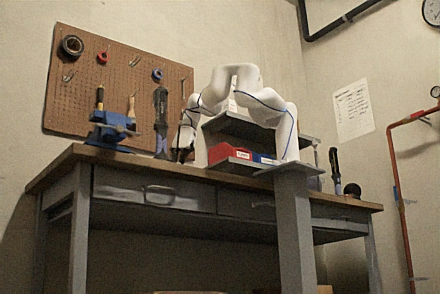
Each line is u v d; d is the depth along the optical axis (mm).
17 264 1773
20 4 2116
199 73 2745
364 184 2833
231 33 3049
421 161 2535
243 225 1964
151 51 2557
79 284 1359
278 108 1778
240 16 3168
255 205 1908
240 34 3106
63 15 2256
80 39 2189
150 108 2405
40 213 1806
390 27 2871
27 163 1924
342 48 3186
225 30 3019
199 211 1733
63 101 2095
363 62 3009
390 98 2784
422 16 2640
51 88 2074
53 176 1650
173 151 1979
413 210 2521
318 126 3246
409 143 2620
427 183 2480
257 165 2465
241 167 2492
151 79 2467
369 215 2455
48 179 1684
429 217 2432
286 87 3255
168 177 1688
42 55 2118
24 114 1979
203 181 1774
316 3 3484
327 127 3174
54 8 2233
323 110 3234
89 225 1864
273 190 1945
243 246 2560
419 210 2490
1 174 1839
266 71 3164
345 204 2263
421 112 2394
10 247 1776
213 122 2555
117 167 1574
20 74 2019
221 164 2430
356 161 2917
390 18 2882
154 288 2133
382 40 2908
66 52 2133
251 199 1922
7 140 1896
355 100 3008
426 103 2571
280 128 1861
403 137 2661
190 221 1839
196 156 2538
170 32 2694
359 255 2763
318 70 3344
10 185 1850
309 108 3352
